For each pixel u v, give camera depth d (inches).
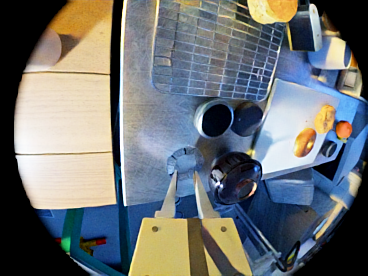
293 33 11.11
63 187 9.66
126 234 27.17
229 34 9.86
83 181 10.07
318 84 15.63
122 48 7.99
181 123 11.18
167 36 8.58
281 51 11.98
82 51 7.29
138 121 9.94
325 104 16.92
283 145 16.49
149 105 9.80
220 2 8.26
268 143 15.25
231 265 4.40
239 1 9.16
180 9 8.21
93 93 8.31
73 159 9.25
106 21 7.16
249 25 9.38
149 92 9.48
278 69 12.60
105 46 7.63
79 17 6.59
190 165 13.13
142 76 8.96
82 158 9.46
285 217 61.21
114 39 14.44
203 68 10.16
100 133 9.32
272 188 39.60
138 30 7.91
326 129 17.12
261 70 11.98
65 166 9.20
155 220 6.01
